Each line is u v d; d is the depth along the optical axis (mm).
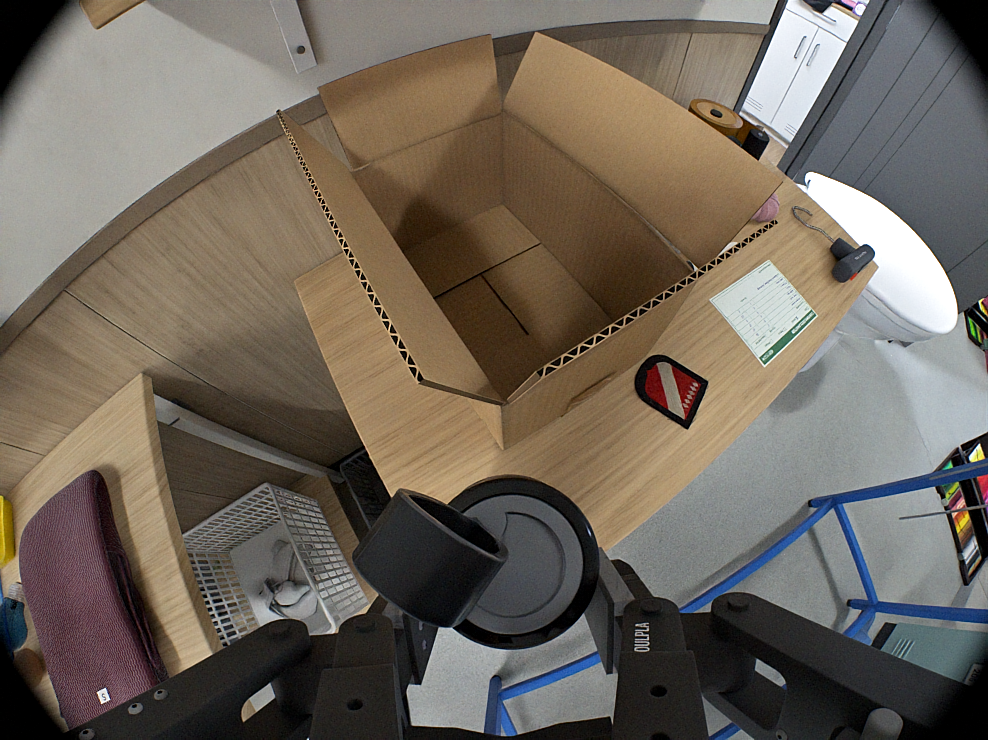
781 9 409
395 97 270
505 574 86
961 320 1255
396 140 302
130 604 230
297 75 245
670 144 226
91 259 228
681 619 66
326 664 58
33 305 203
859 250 408
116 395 348
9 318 188
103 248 231
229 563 789
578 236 360
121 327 304
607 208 294
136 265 273
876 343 1198
